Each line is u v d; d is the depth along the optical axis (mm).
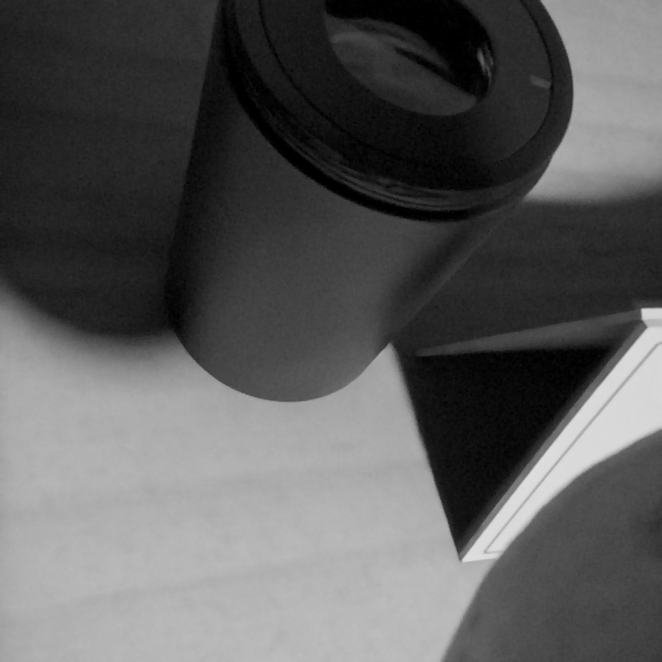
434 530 170
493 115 108
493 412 189
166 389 164
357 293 122
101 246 173
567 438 135
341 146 96
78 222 174
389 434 177
